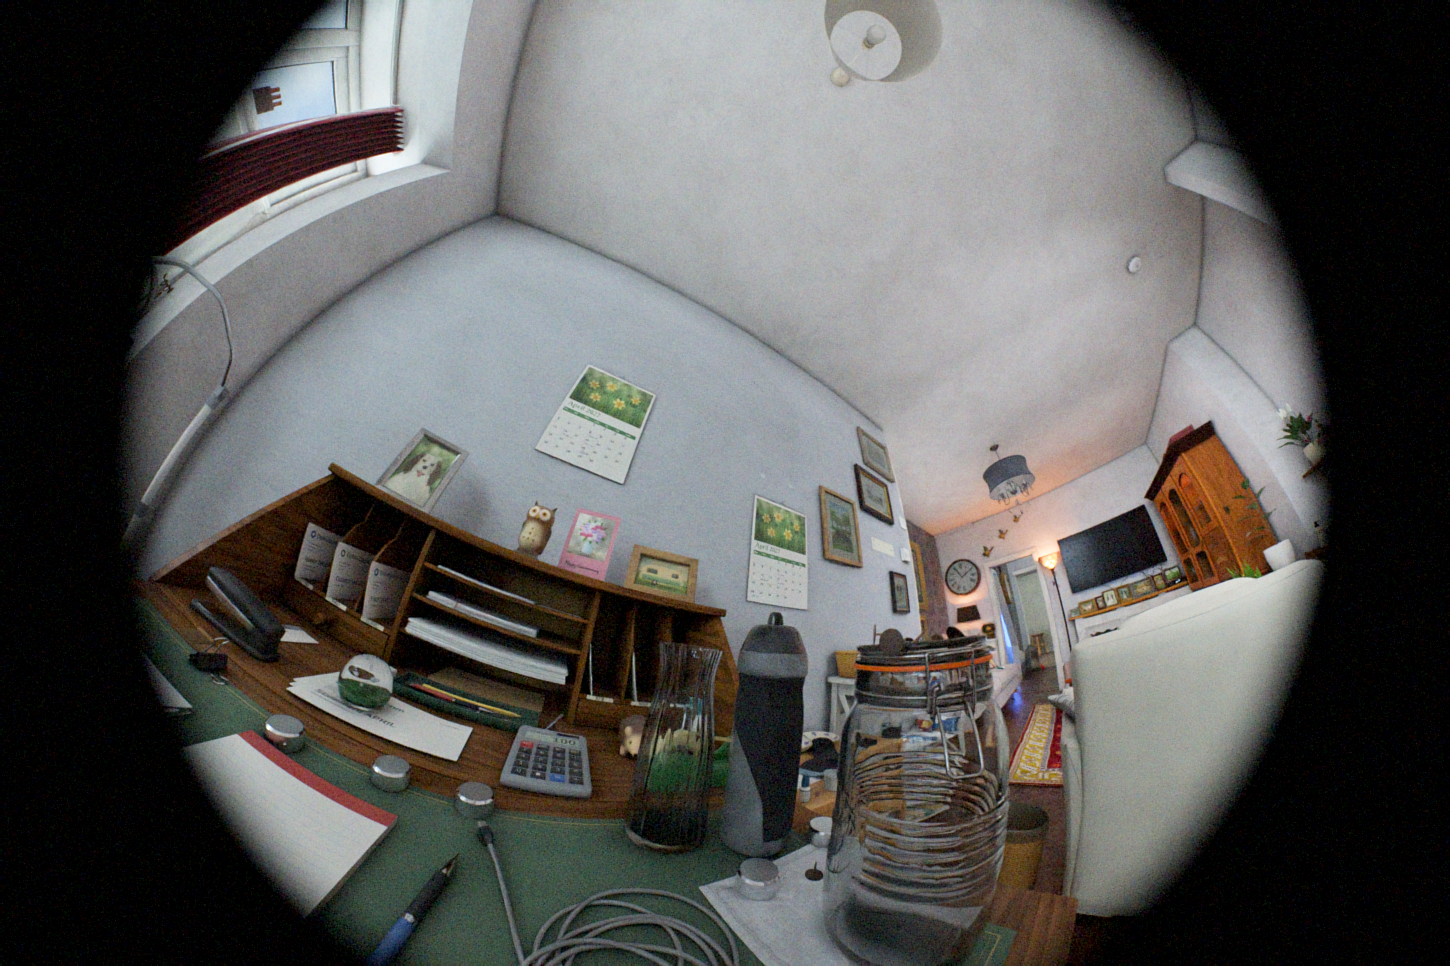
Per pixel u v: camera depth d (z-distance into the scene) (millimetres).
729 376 1396
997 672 1815
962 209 825
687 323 1424
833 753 575
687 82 592
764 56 478
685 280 1471
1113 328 852
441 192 610
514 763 170
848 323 1561
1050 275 865
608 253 1332
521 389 783
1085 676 302
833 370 1884
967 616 3008
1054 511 2448
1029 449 2077
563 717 364
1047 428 1792
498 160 766
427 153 465
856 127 676
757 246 1261
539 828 107
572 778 184
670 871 99
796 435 1481
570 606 599
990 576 3027
